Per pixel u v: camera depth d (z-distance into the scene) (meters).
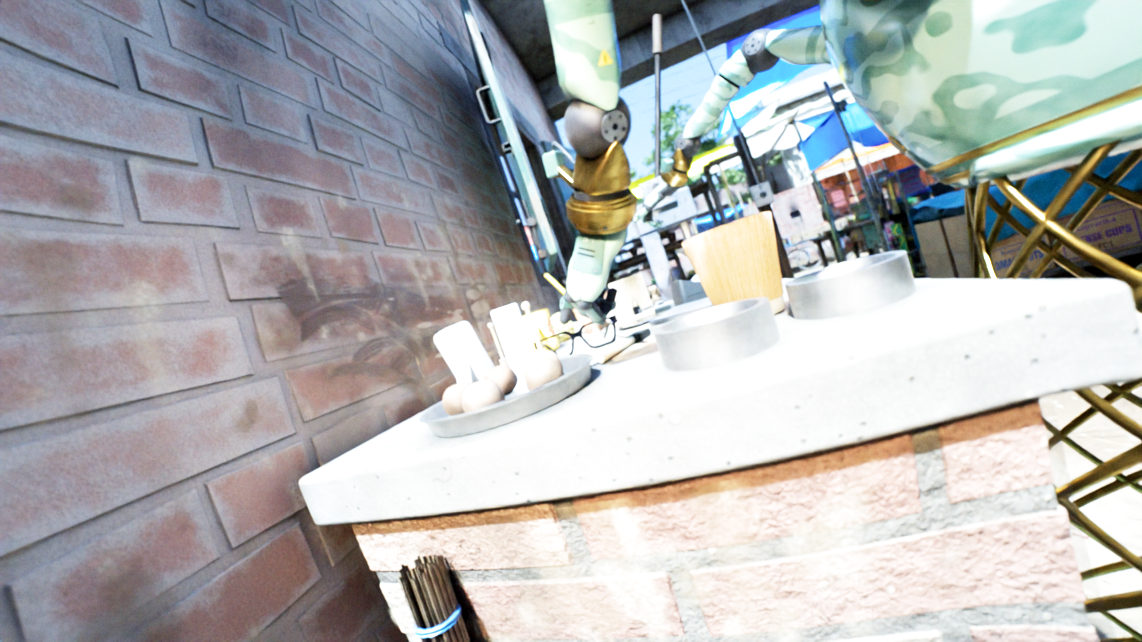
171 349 0.303
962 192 2.207
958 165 0.284
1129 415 0.919
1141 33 0.182
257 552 0.318
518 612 0.319
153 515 0.255
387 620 0.417
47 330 0.227
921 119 0.284
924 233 2.471
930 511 0.207
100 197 0.274
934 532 0.207
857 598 0.227
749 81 0.611
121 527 0.234
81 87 0.274
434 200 0.855
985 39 0.218
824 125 3.962
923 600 0.213
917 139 0.301
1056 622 0.191
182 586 0.256
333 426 0.447
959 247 2.169
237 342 0.365
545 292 1.428
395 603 0.370
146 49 0.331
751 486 0.240
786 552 0.240
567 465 0.257
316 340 0.461
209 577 0.276
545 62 2.853
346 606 0.379
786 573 0.240
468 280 0.893
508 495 0.276
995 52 0.218
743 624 0.255
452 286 0.822
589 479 0.253
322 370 0.456
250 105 0.448
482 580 0.328
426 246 0.767
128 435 0.255
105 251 0.270
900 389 0.186
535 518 0.296
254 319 0.391
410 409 0.583
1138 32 0.182
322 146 0.560
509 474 0.273
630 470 0.243
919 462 0.206
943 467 0.202
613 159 0.276
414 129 0.868
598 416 0.249
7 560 0.188
